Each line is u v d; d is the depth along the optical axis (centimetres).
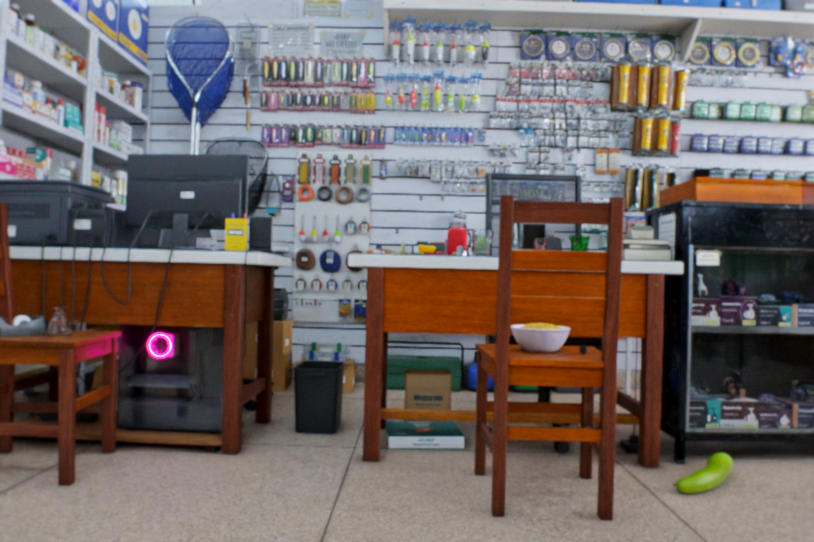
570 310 172.4
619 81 386.2
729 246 230.9
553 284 224.5
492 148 394.4
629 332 223.7
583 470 207.1
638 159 396.6
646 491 195.1
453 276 225.1
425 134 396.1
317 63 393.3
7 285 215.8
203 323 228.8
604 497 170.5
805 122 391.5
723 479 199.4
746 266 261.5
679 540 156.8
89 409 221.1
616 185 393.7
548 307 172.8
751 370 260.5
